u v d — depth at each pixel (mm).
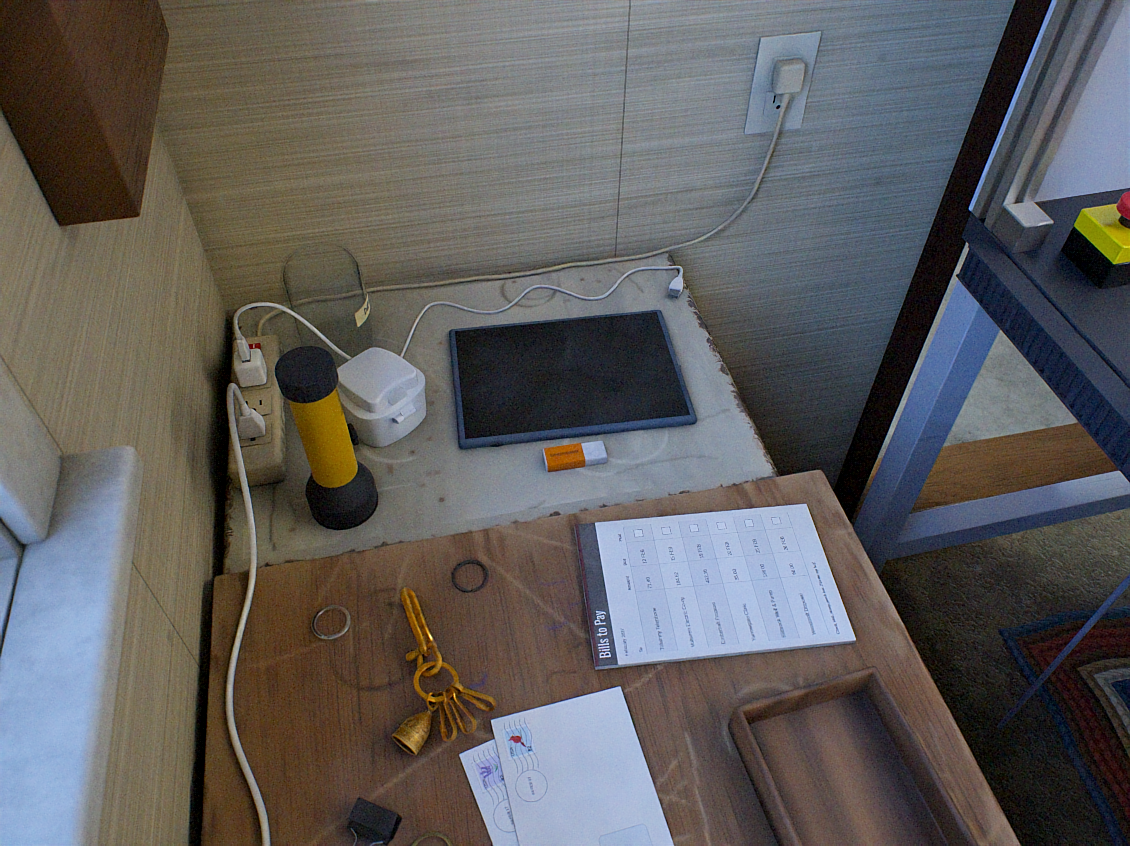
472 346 989
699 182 1079
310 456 778
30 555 458
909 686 713
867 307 1307
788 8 941
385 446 904
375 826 623
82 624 432
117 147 565
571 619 752
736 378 1359
